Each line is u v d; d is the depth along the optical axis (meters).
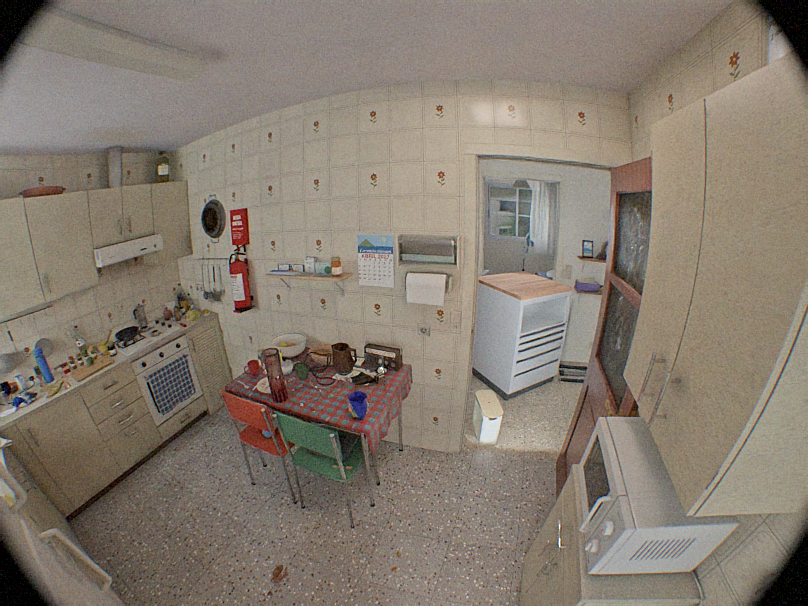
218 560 1.170
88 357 1.452
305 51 1.021
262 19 0.702
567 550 0.702
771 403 0.228
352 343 2.187
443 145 1.613
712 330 0.377
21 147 0.911
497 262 6.656
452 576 1.219
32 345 1.212
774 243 0.229
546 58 1.018
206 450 2.061
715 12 0.401
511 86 1.379
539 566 0.904
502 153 1.517
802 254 0.185
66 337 1.478
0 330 1.002
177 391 2.059
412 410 2.206
